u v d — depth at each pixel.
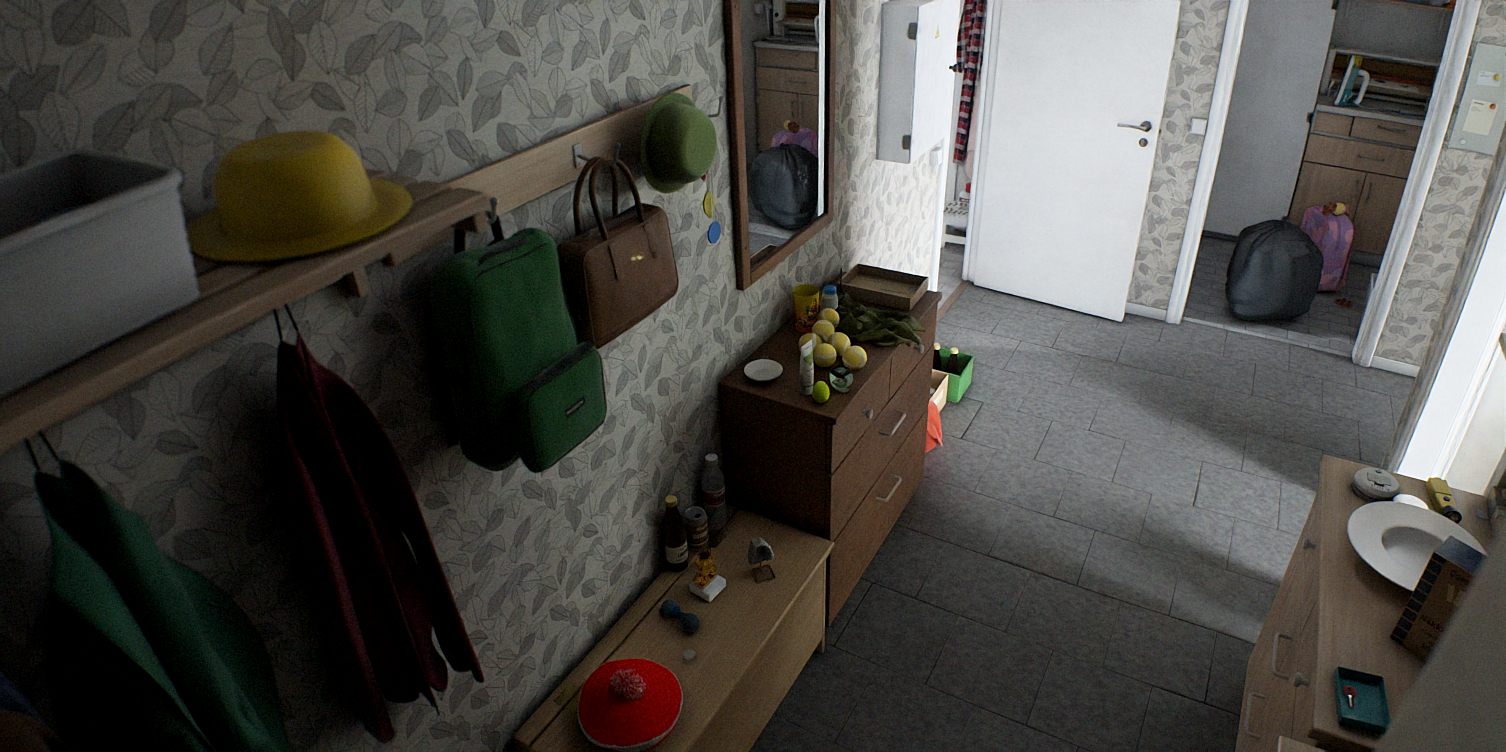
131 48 0.921
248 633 1.237
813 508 2.387
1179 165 3.944
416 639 1.402
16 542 0.921
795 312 2.564
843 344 2.418
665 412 2.148
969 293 4.629
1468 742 0.387
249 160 0.905
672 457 2.231
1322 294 4.518
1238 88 4.709
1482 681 0.394
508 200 1.495
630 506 2.108
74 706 1.006
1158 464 3.331
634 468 2.083
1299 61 4.482
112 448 1.008
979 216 4.551
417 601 1.384
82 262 0.703
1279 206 4.876
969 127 5.063
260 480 1.209
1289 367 3.901
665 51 1.808
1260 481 3.216
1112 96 3.843
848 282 2.843
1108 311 4.304
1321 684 1.474
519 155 1.493
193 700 1.051
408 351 1.400
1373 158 4.509
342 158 0.947
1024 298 4.562
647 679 1.889
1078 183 4.112
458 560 1.617
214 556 1.166
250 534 1.212
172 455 1.081
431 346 1.426
